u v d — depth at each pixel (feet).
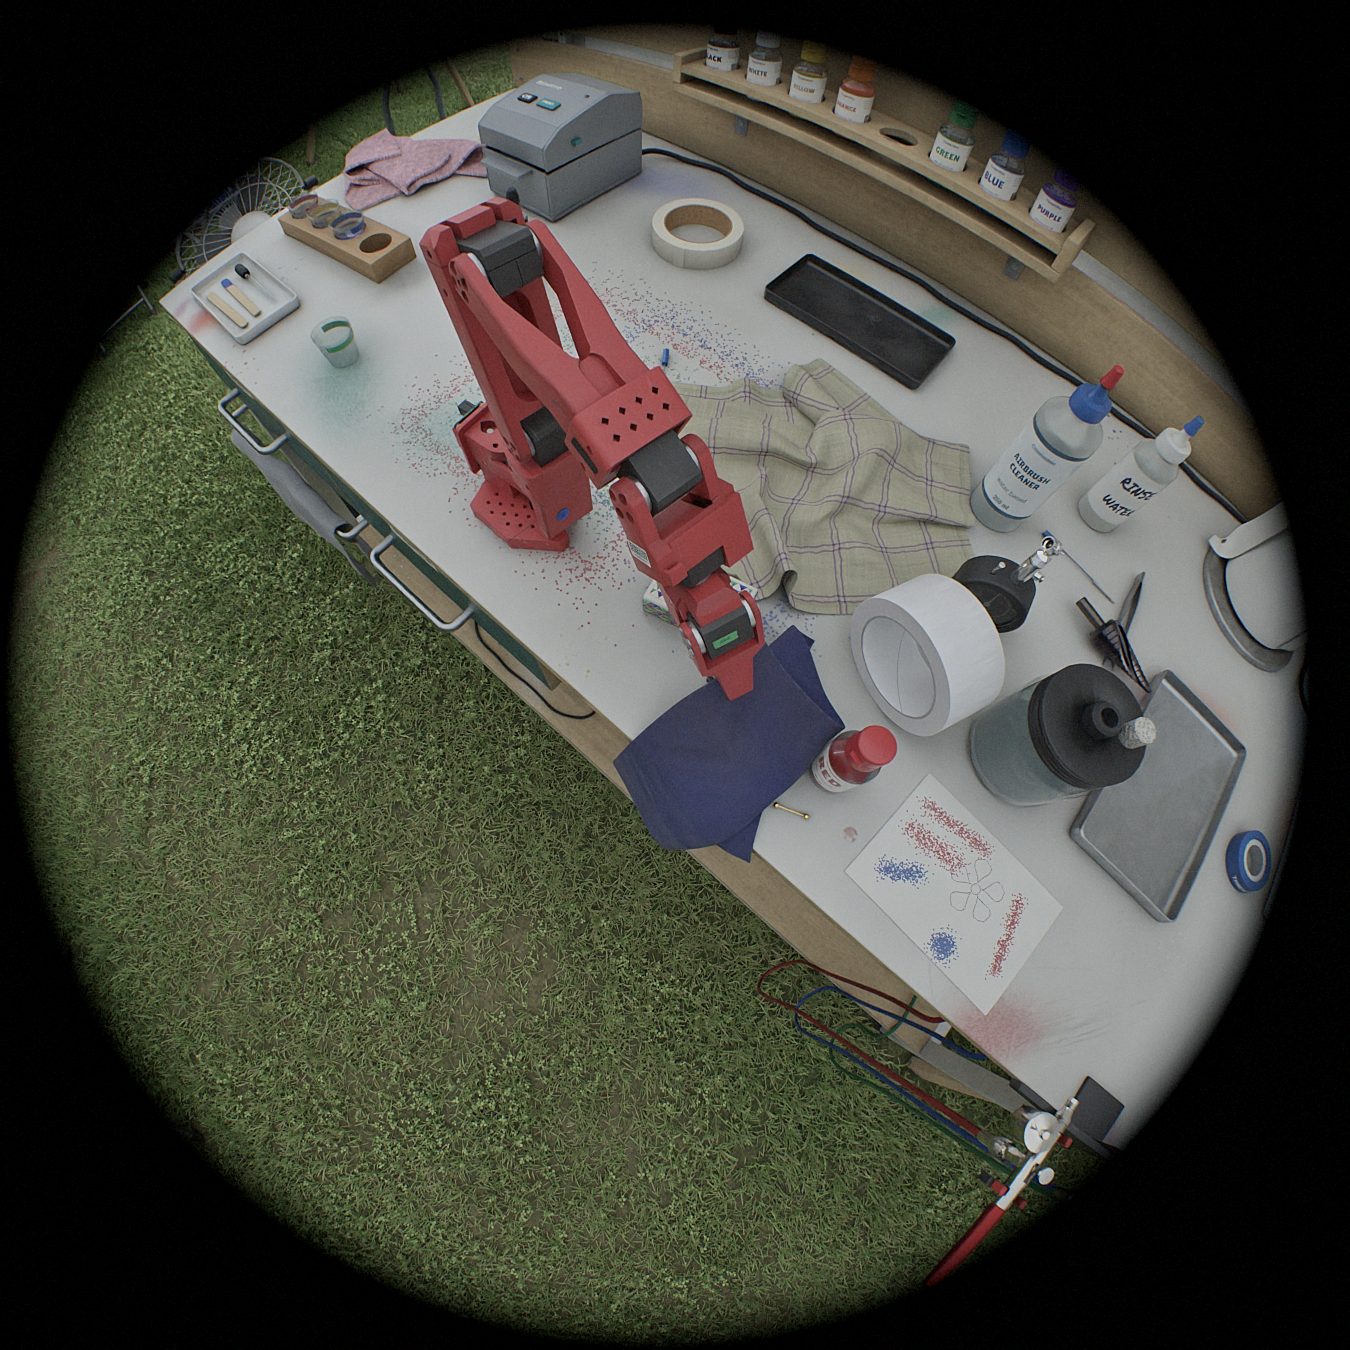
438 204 2.107
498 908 3.608
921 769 1.430
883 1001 2.899
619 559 1.594
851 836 1.374
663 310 1.910
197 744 3.827
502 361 1.025
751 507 1.554
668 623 1.537
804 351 1.867
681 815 1.421
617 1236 3.015
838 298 1.954
